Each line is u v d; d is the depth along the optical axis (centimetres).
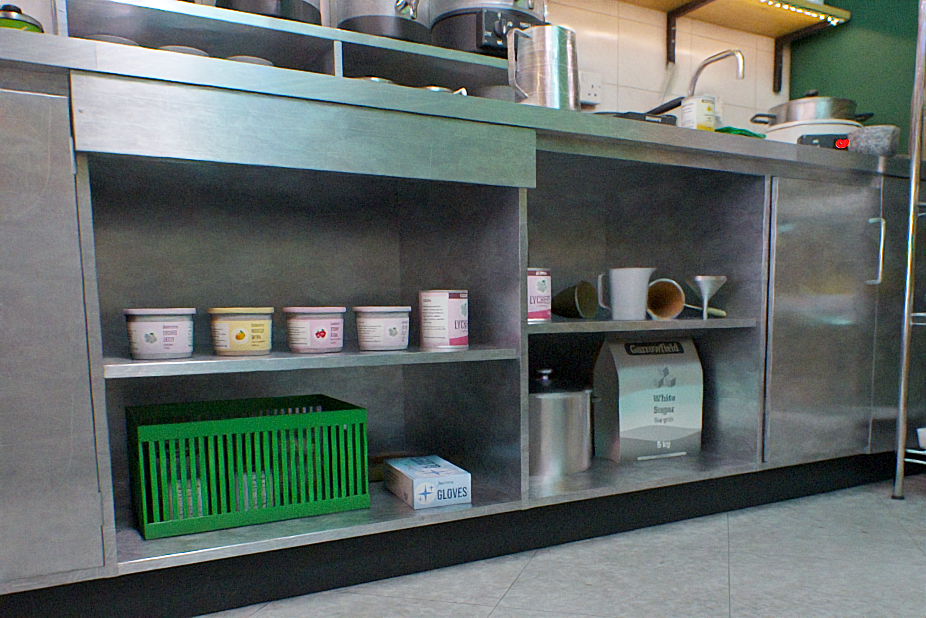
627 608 135.1
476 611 134.2
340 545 144.5
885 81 245.8
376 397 206.6
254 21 152.6
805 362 195.6
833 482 216.8
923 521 187.2
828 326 198.7
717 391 202.8
